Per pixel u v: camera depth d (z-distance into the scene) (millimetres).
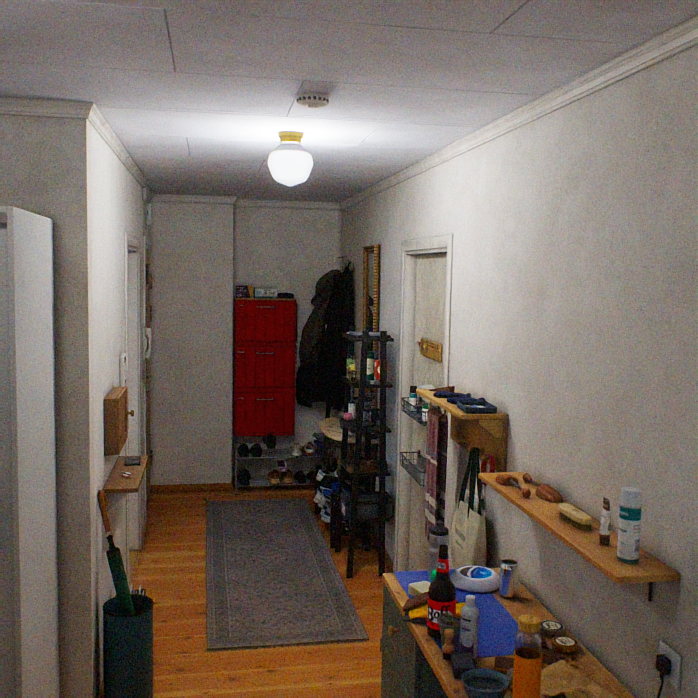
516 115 2893
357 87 2577
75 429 3010
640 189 2099
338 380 6219
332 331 6243
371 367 4881
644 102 2082
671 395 1956
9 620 2463
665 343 1982
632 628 2132
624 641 2172
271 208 6713
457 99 2724
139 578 4702
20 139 2882
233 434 6834
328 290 6545
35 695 2642
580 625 2430
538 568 2740
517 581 2695
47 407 2822
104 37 2075
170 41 2109
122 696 3187
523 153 2884
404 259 4628
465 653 2234
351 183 5321
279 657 3771
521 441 2893
